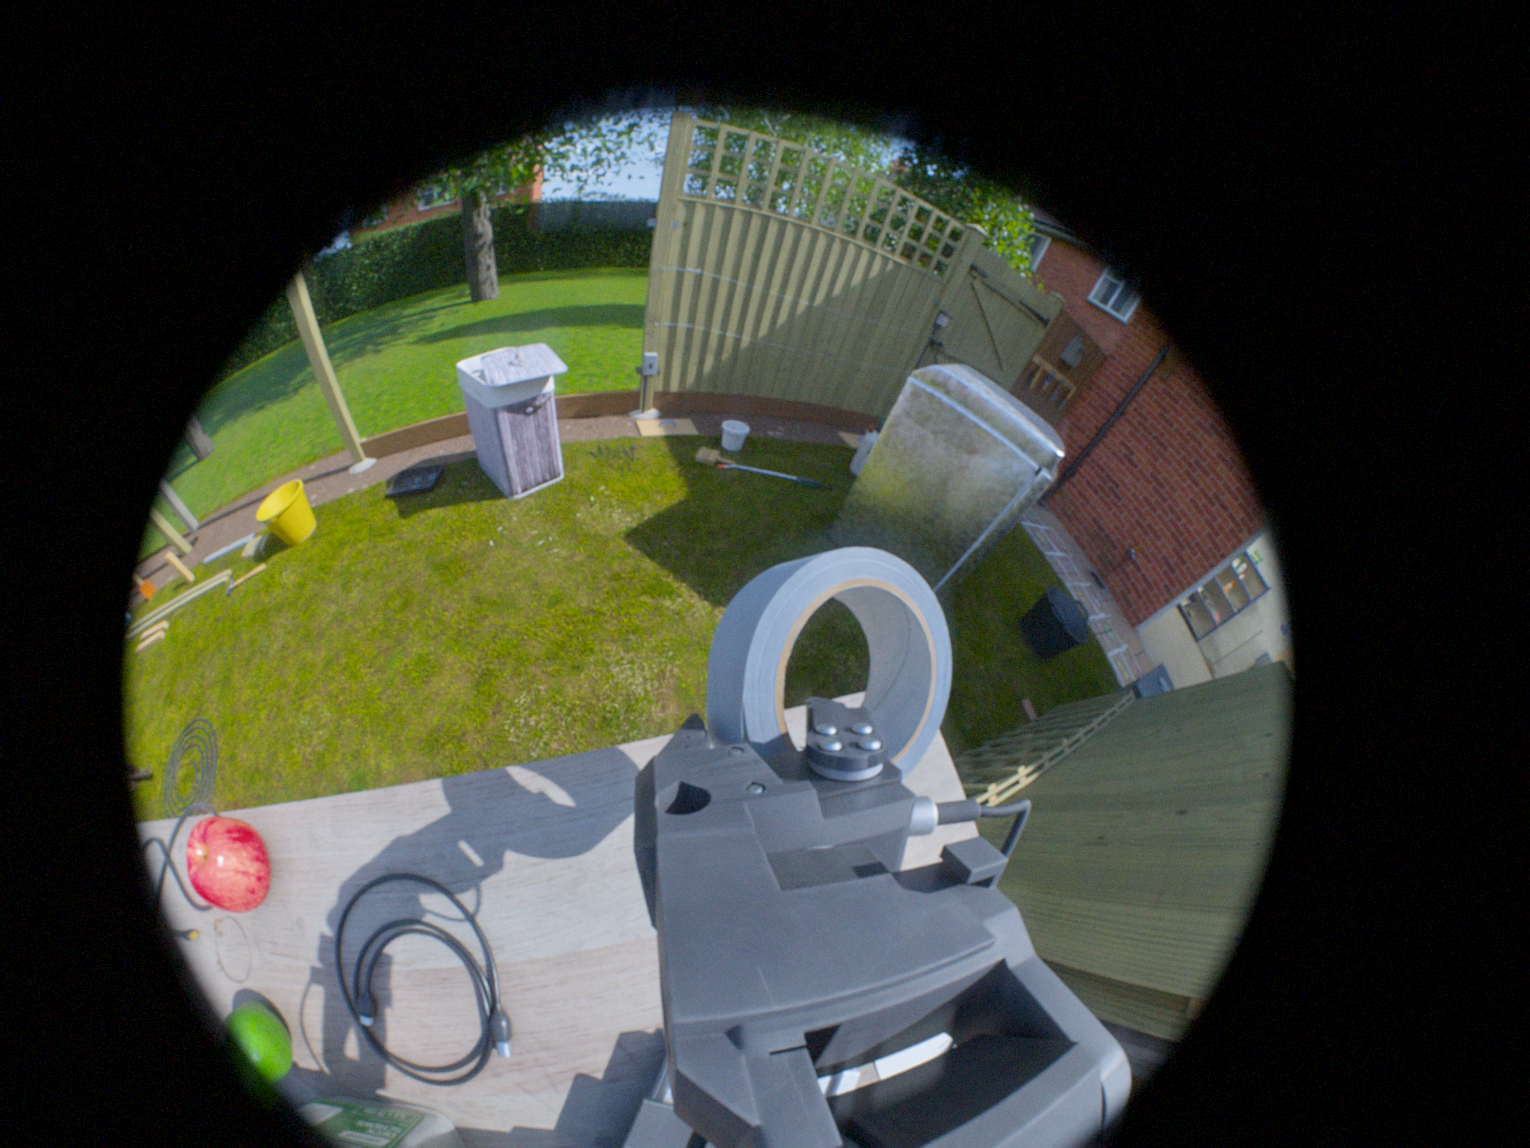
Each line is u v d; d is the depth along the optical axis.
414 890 0.219
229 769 0.787
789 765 0.100
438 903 0.220
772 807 0.078
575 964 0.223
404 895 0.216
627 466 1.773
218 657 0.935
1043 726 1.257
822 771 0.092
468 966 0.202
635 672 1.284
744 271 1.319
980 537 1.230
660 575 1.475
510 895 0.236
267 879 0.169
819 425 2.398
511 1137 0.146
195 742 0.757
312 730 0.963
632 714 1.220
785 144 0.624
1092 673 1.833
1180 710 0.671
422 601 1.262
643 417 2.034
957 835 0.311
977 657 1.618
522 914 0.232
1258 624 2.098
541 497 1.593
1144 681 1.164
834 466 2.129
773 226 1.074
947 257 2.482
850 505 1.534
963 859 0.052
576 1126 0.163
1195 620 3.345
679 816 0.075
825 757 0.089
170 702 0.754
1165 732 0.600
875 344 1.820
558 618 1.326
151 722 0.667
